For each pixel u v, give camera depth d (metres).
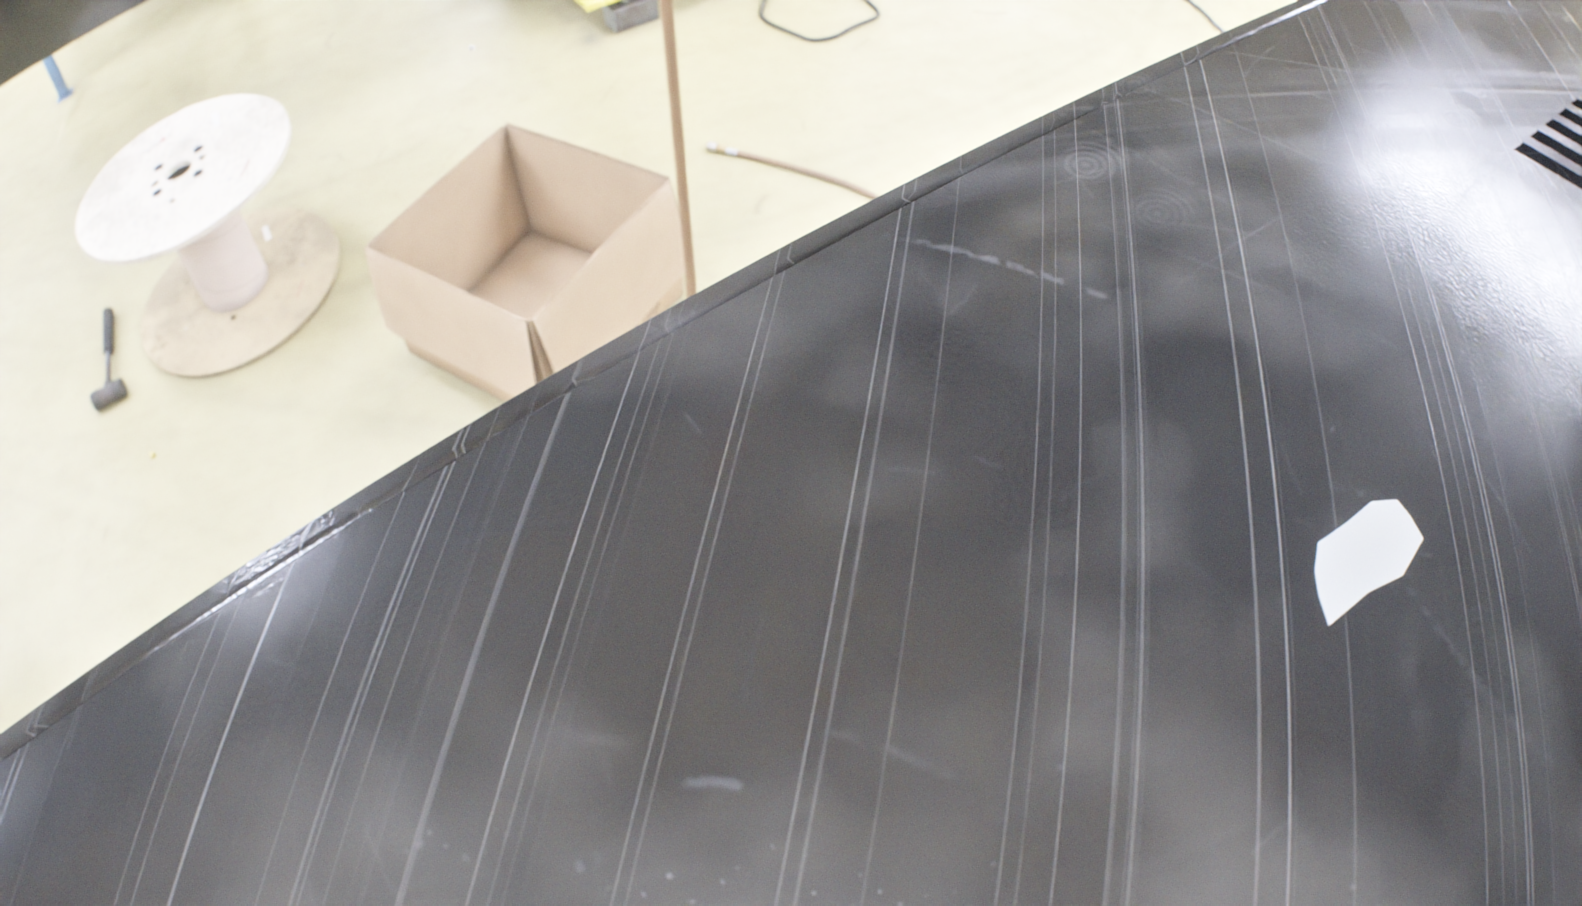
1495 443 0.217
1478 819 0.165
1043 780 0.177
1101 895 0.164
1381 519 0.205
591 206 2.097
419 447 1.951
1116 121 0.285
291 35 2.939
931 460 0.217
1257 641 0.191
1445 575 0.197
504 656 0.193
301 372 2.074
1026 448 0.219
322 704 0.187
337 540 0.208
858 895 0.167
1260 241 0.256
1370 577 0.197
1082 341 0.236
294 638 0.195
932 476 0.215
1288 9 0.334
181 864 0.166
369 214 2.361
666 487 0.215
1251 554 0.202
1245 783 0.174
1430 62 0.320
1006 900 0.165
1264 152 0.279
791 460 0.218
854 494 0.213
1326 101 0.298
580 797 0.177
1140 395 0.226
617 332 1.930
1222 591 0.198
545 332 1.746
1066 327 0.238
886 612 0.197
